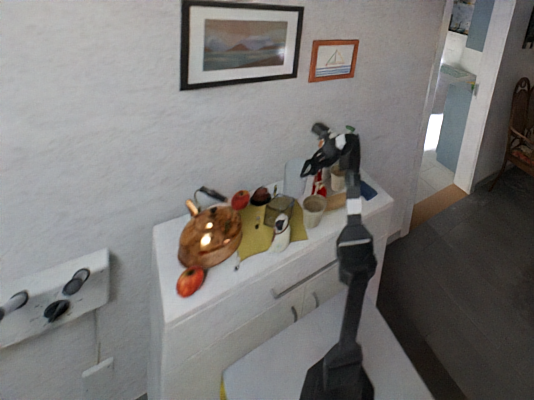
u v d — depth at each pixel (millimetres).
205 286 943
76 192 969
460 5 7392
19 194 892
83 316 1075
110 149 991
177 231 1104
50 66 859
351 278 770
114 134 987
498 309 1873
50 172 919
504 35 2504
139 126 1022
